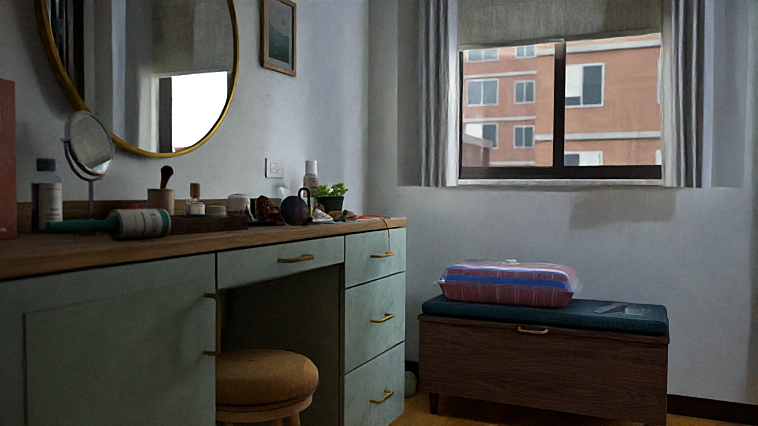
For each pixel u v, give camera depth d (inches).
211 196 80.18
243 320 80.68
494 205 112.48
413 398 108.01
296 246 64.39
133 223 48.07
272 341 78.94
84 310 40.70
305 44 100.32
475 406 104.21
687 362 100.43
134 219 48.20
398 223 89.12
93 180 58.66
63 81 59.07
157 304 46.62
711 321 98.84
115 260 42.90
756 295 96.20
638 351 86.09
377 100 121.24
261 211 75.48
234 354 66.74
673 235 100.67
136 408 44.97
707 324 99.08
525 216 110.28
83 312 40.63
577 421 97.72
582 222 106.36
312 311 76.40
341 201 92.80
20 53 55.97
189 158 76.29
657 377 85.21
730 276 97.56
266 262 59.54
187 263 49.57
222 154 82.00
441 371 97.96
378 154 121.52
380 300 84.15
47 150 58.64
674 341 101.11
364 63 120.22
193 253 50.28
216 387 58.50
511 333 93.24
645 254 102.47
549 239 108.70
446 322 96.91
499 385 94.24
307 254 65.53
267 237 59.45
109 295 42.60
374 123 121.66
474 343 95.63
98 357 41.81
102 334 42.06
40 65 57.79
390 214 120.89
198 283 50.72
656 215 101.61
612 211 104.34
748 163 96.07
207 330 51.96
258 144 89.26
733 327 97.61
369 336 81.20
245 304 80.47
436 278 117.45
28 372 37.17
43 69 58.07
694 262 99.56
